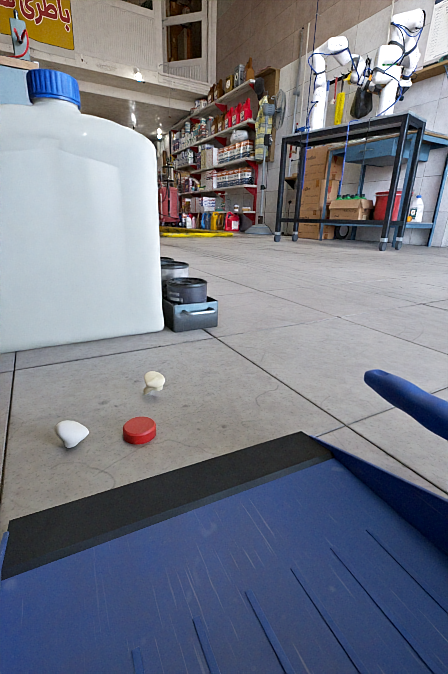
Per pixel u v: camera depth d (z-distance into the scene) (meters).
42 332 0.475
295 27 3.915
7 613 0.164
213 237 3.472
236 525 0.214
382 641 0.157
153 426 0.302
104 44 4.732
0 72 1.468
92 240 0.470
